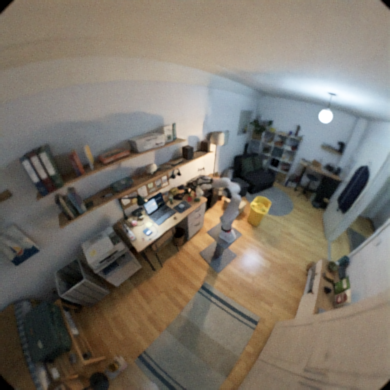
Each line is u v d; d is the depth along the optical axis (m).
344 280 0.911
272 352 0.749
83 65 0.578
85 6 0.159
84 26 0.257
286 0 0.166
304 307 1.071
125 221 1.590
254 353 0.916
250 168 3.386
